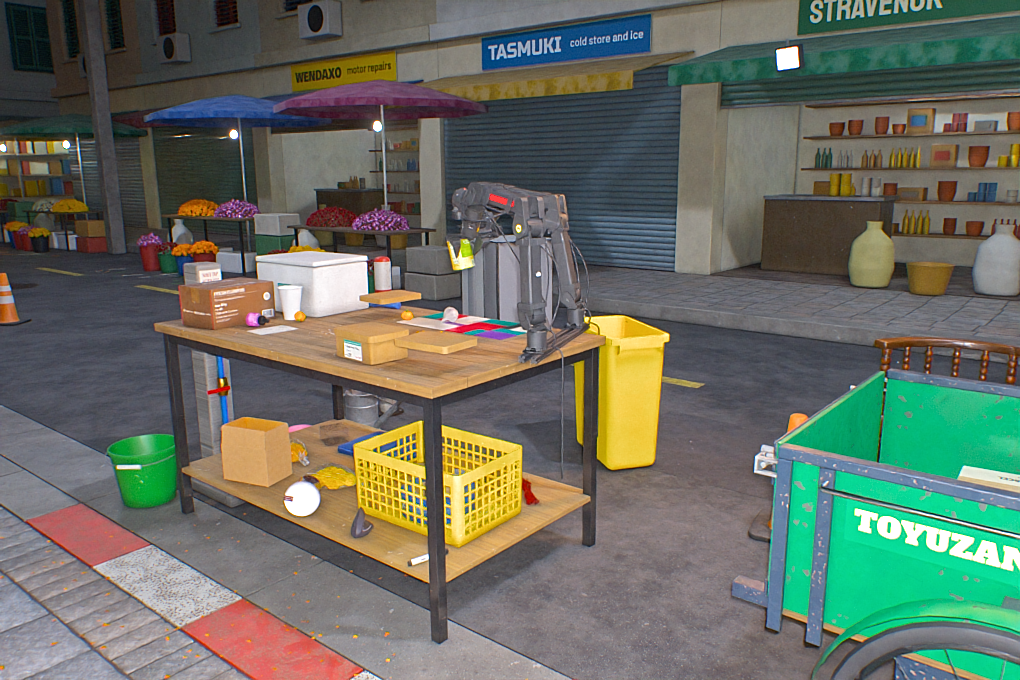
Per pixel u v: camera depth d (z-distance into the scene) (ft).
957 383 6.908
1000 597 4.629
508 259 17.416
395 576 8.806
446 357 8.019
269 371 17.848
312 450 10.902
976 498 4.583
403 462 8.287
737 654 7.349
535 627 7.806
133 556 9.302
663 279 29.035
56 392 16.274
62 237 46.174
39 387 16.662
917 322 20.699
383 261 14.036
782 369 17.686
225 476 9.888
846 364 18.090
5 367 18.397
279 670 7.160
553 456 12.443
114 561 9.186
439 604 7.456
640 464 11.883
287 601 8.309
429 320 9.930
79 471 11.963
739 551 9.320
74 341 21.169
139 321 23.931
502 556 9.242
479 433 13.552
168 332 9.747
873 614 4.837
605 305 24.670
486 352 8.225
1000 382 16.493
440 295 27.375
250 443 9.619
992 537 4.599
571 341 8.719
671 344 20.273
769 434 13.384
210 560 9.197
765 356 18.912
